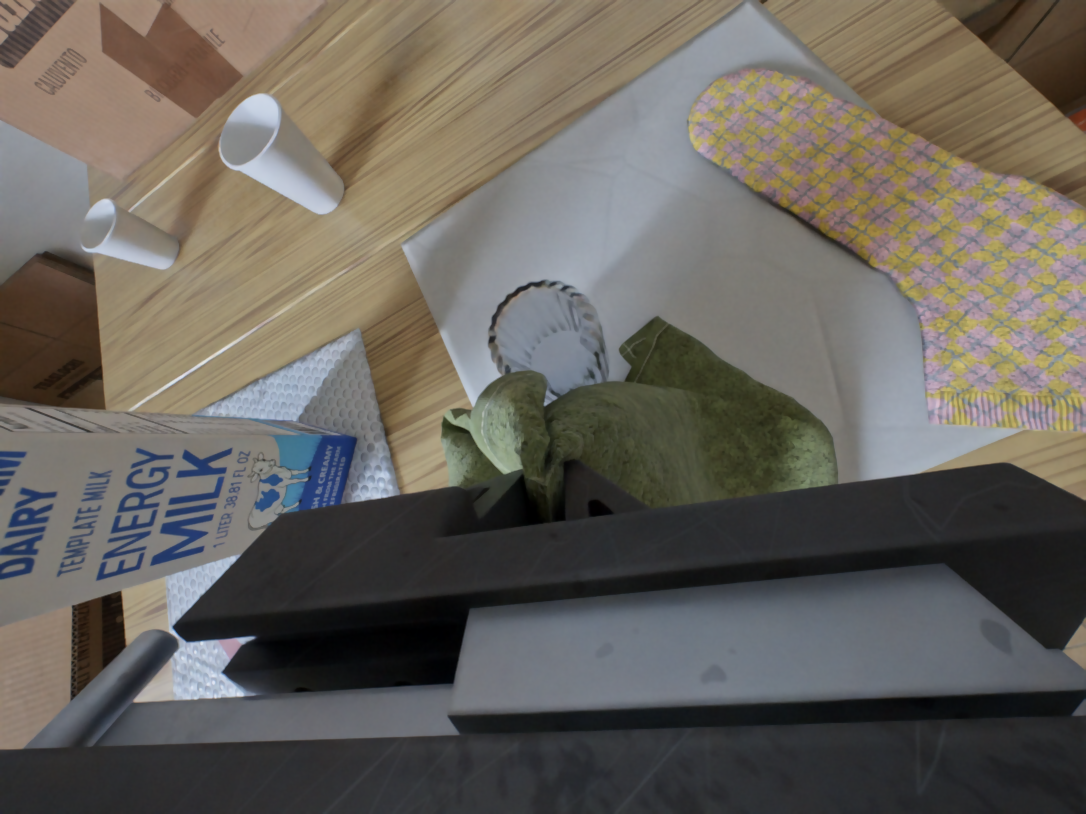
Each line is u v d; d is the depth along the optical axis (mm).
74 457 150
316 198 342
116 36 377
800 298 229
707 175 258
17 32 350
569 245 281
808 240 232
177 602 343
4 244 851
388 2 388
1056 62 349
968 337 195
